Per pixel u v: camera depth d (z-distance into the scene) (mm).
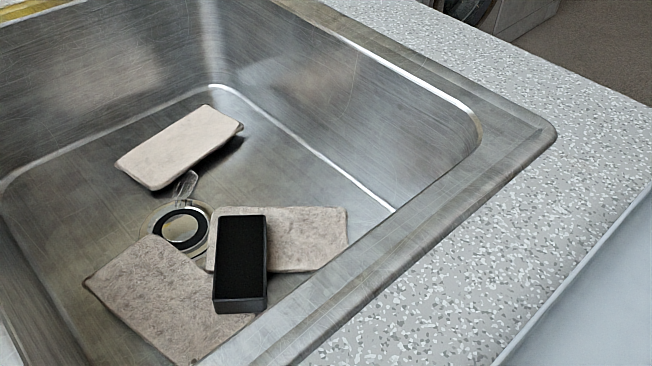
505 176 369
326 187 597
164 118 686
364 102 529
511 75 470
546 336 279
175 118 686
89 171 611
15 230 544
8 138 582
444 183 365
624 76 2096
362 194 590
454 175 371
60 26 560
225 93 729
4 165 593
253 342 276
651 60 2188
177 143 630
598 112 431
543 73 473
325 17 540
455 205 348
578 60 2179
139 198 581
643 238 329
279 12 570
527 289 305
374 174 572
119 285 474
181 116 689
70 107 615
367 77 507
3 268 372
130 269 487
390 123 513
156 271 490
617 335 280
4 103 560
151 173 591
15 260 447
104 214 563
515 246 328
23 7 546
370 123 537
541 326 281
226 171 614
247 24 631
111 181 600
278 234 532
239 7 628
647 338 279
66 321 467
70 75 595
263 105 694
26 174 606
